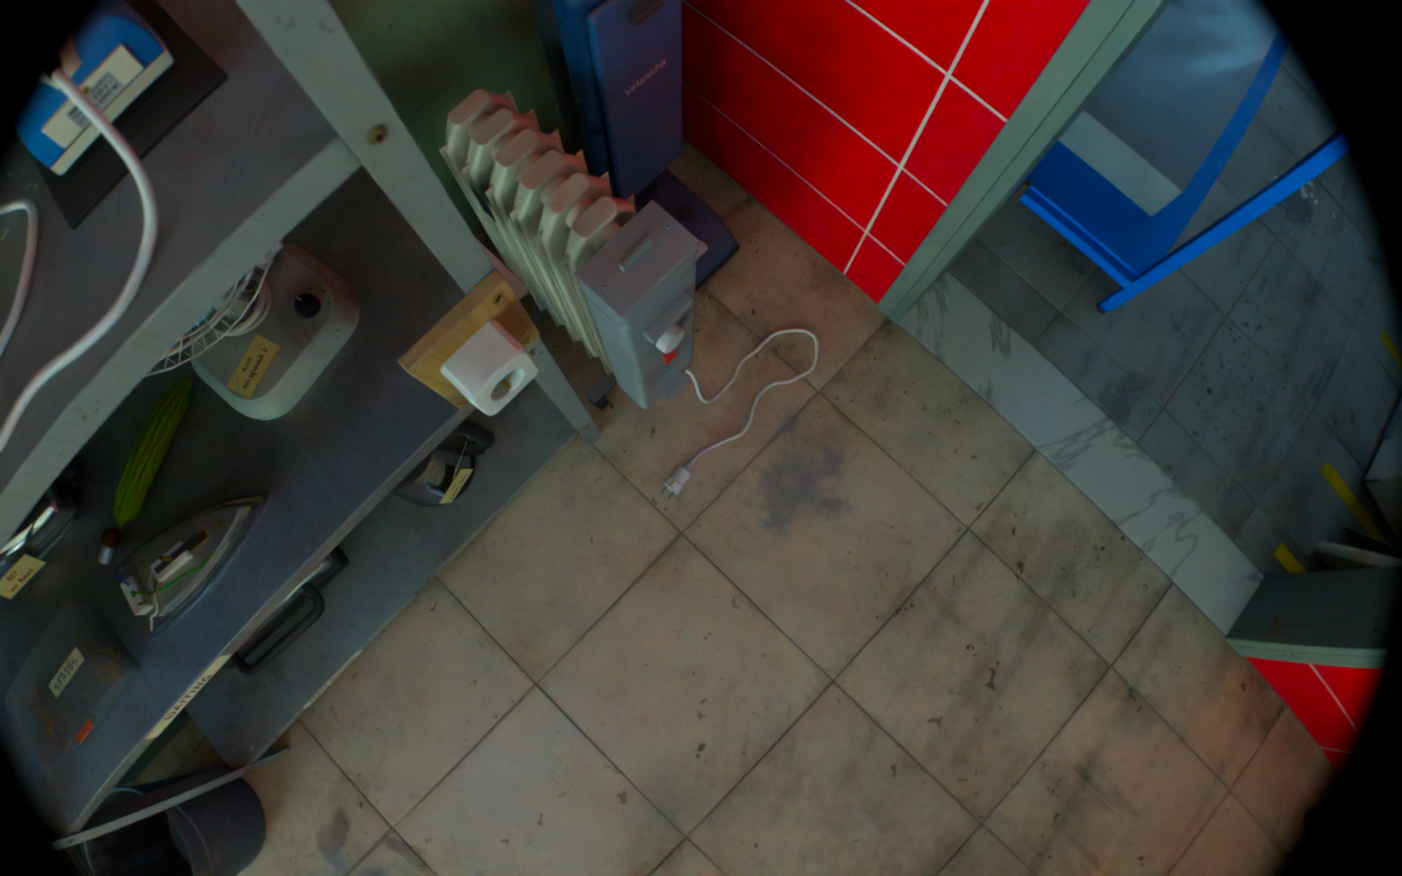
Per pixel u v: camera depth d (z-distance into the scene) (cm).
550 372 84.7
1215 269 134.2
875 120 93.0
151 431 69.5
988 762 117.3
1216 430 127.7
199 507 71.5
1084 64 61.3
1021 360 130.9
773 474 127.5
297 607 107.0
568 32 74.1
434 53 88.3
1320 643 95.5
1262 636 110.5
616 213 75.0
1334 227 136.3
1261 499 124.9
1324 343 130.8
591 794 117.6
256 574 70.1
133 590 67.0
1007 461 127.3
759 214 137.4
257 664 100.6
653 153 105.2
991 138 79.4
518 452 114.9
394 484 73.8
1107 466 126.8
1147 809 114.7
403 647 122.8
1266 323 131.8
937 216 99.1
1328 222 136.5
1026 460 127.5
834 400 130.0
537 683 121.7
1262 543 123.3
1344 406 128.1
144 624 68.5
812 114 102.6
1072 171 122.1
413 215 43.9
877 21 78.3
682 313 83.0
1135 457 127.0
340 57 30.6
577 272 73.6
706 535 125.7
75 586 70.0
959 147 84.8
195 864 92.2
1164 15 118.0
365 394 73.5
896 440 128.4
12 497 32.2
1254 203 87.2
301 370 71.7
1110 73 68.8
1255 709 117.3
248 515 69.8
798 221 131.7
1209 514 124.6
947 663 120.7
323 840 116.4
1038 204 122.7
